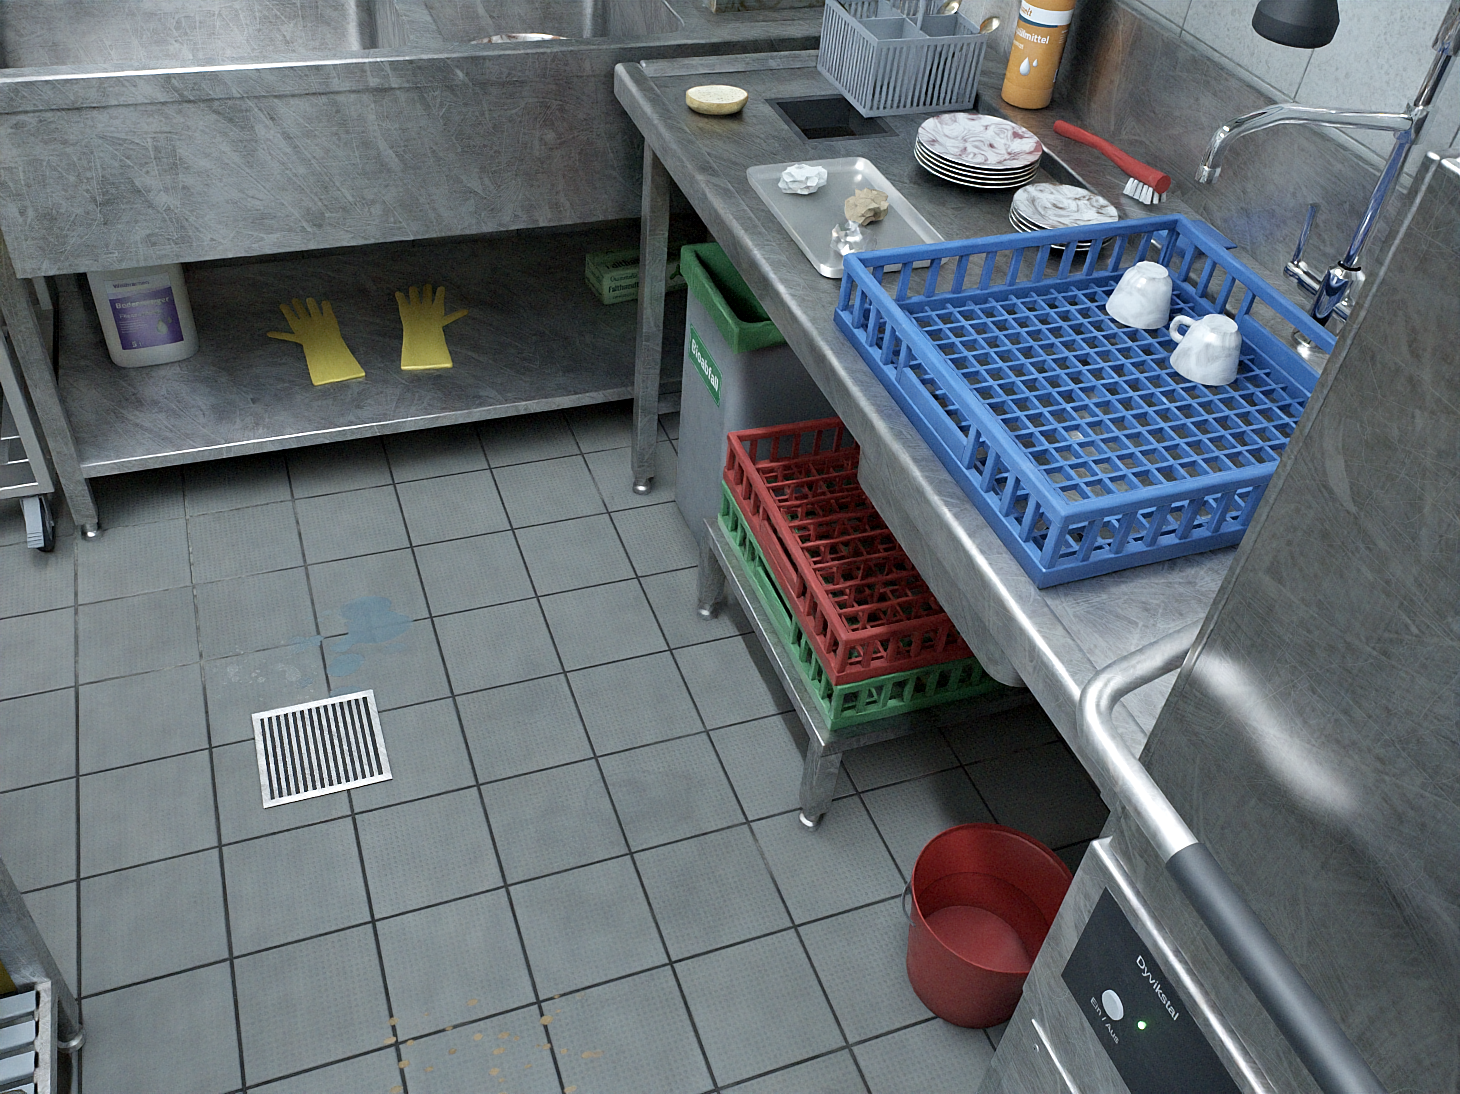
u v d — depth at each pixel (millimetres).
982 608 1268
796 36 2244
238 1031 1761
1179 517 1726
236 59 1970
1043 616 1212
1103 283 1719
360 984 1825
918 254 1569
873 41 2010
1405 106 1422
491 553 2507
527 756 2149
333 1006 1797
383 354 2662
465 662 2292
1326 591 779
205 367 2576
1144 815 870
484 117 2145
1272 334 1585
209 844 1972
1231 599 860
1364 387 724
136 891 1903
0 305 2080
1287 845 852
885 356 1494
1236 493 1395
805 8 2358
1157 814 865
